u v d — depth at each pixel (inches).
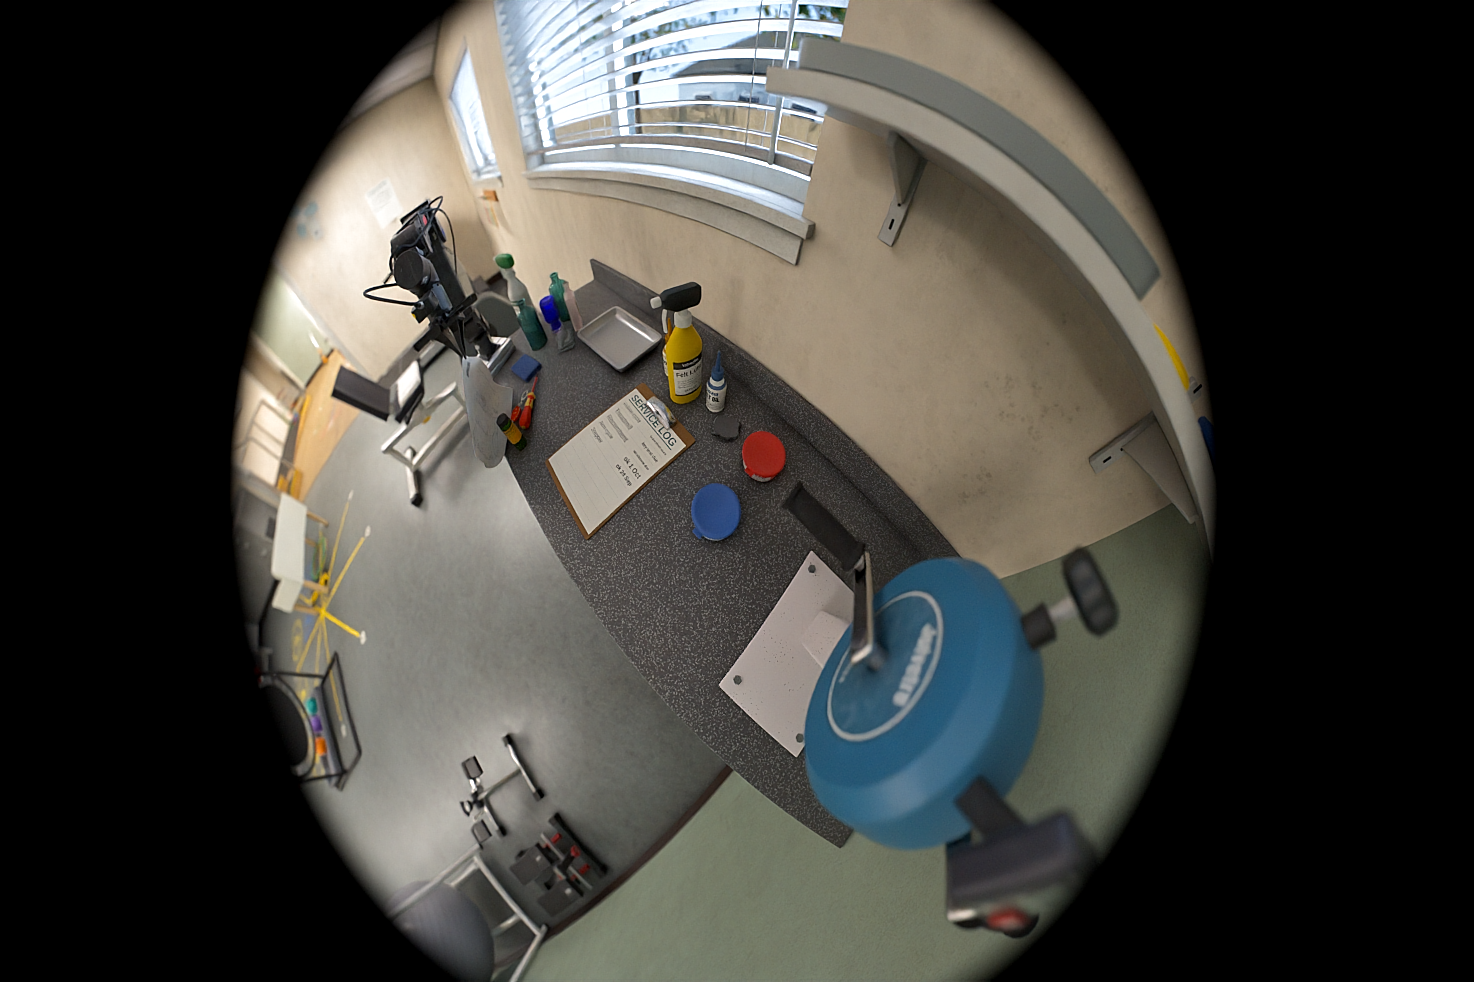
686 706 15.93
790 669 17.13
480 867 18.20
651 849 29.73
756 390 26.10
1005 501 13.14
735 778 33.26
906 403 16.23
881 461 20.99
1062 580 9.48
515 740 34.72
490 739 33.40
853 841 11.68
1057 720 5.50
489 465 21.51
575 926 16.83
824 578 19.87
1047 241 3.04
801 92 4.34
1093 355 4.92
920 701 4.71
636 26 6.99
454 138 33.51
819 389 21.65
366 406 28.63
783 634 18.07
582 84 12.12
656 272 26.15
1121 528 5.65
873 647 6.91
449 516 49.93
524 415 22.55
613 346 27.97
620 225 24.28
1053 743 5.01
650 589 18.82
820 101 4.30
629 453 22.73
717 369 21.72
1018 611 4.29
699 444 23.87
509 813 27.72
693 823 29.96
